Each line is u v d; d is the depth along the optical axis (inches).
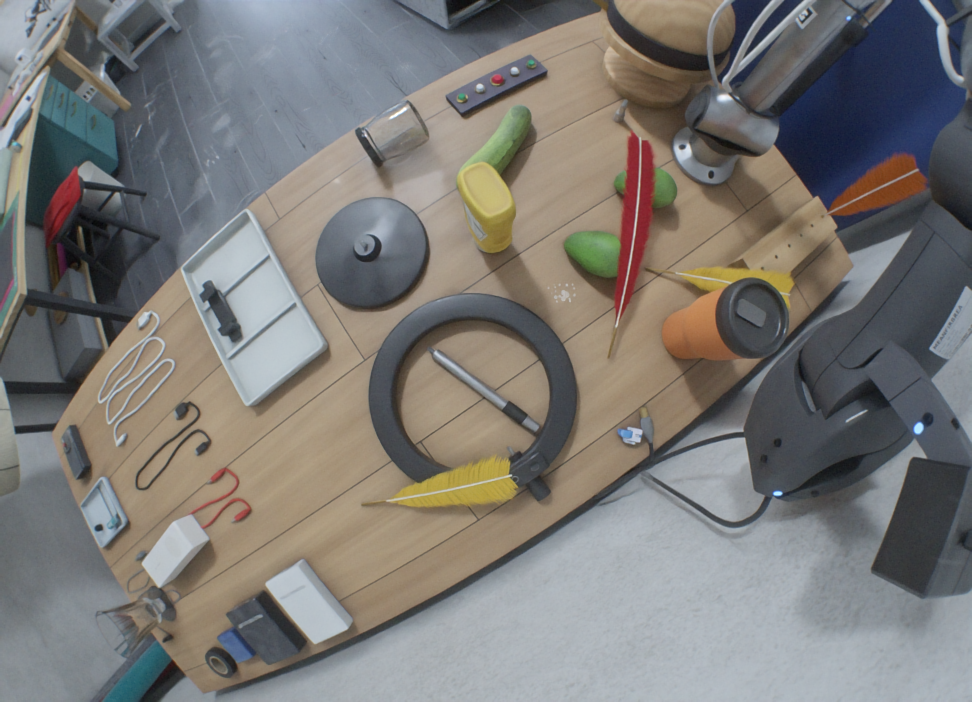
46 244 32.26
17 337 31.61
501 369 19.79
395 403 19.31
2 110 20.80
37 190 34.93
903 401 4.61
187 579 19.00
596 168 20.40
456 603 18.94
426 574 19.20
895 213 23.46
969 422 5.86
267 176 51.21
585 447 19.59
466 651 13.95
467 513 19.40
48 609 18.17
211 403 19.65
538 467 17.92
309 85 52.15
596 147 20.47
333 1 53.43
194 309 19.95
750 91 13.56
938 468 3.03
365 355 19.82
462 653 13.94
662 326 19.93
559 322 19.92
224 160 51.45
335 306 19.95
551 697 9.10
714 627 8.14
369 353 19.82
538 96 20.66
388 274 19.43
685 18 13.26
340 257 19.45
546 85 20.71
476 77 20.74
